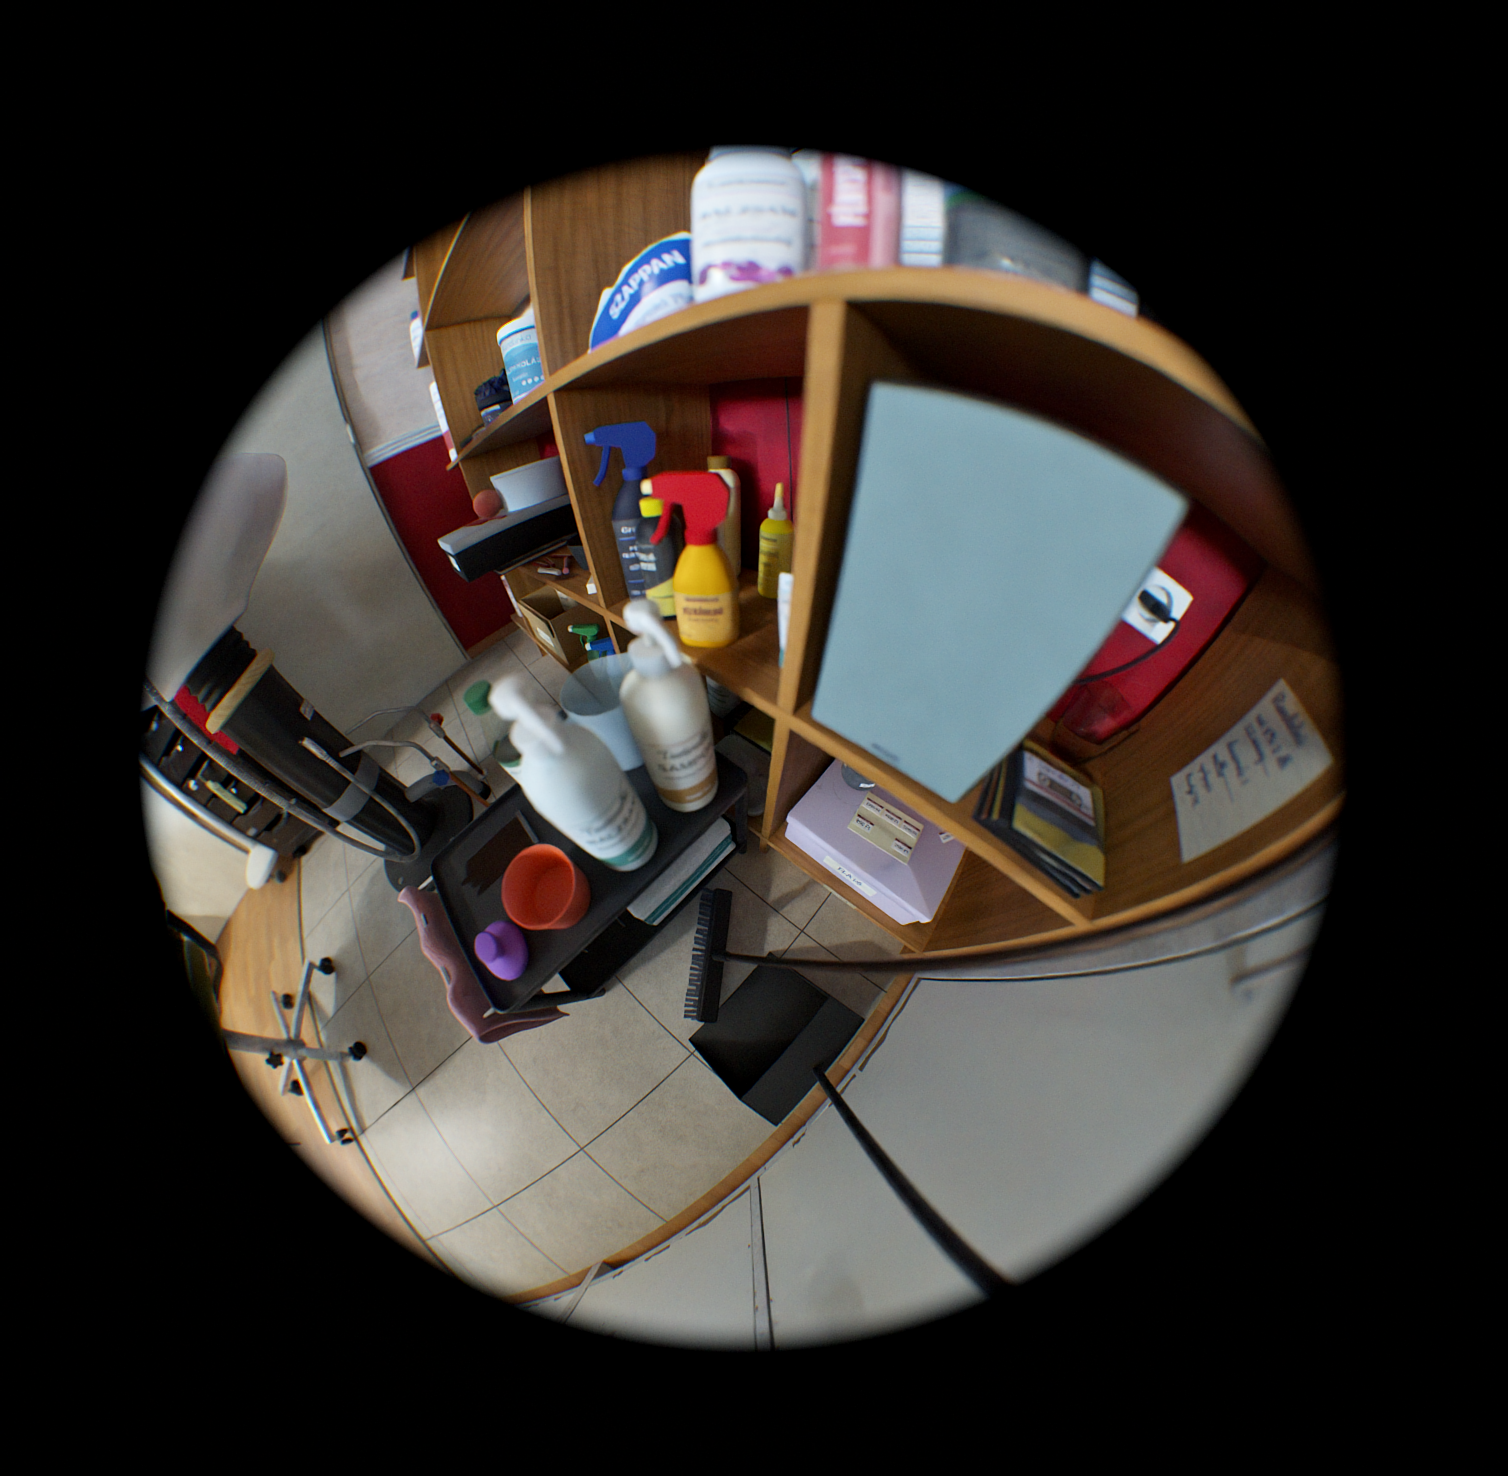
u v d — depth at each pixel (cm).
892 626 19.1
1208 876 7.9
